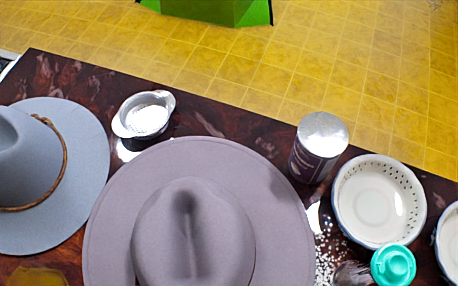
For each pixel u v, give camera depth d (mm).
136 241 398
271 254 477
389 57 1849
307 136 448
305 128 454
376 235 473
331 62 1830
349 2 2101
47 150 483
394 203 497
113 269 468
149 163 552
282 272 464
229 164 548
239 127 586
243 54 1870
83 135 569
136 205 517
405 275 314
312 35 1939
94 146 563
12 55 707
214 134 581
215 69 1821
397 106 1677
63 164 522
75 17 2115
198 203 422
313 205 514
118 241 489
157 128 556
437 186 519
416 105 1678
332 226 497
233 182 533
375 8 2074
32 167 454
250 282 447
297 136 452
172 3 1941
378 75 1781
